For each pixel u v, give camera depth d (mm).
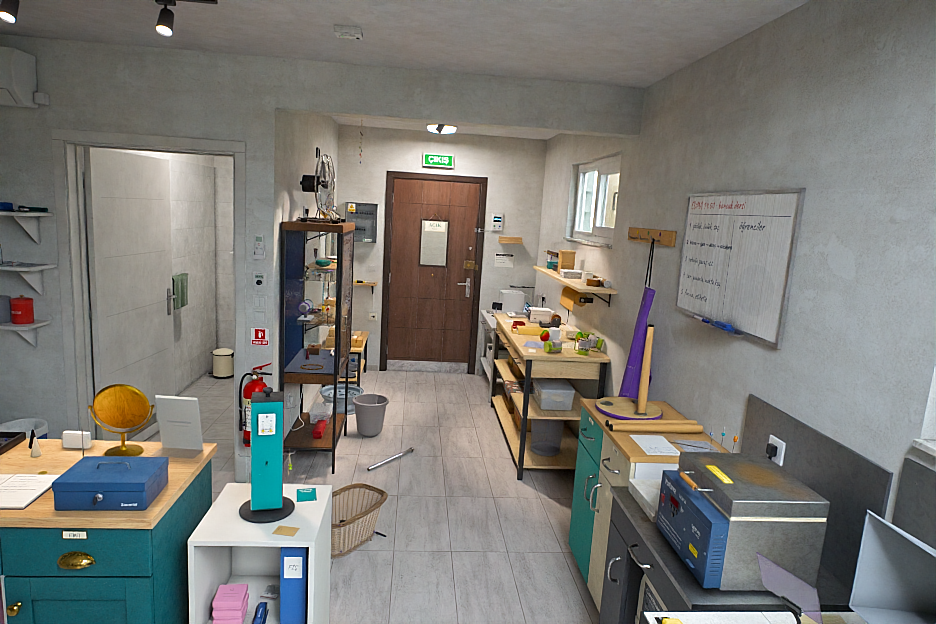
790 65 2161
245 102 3407
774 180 2226
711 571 1667
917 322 1566
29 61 3223
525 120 3553
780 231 2155
